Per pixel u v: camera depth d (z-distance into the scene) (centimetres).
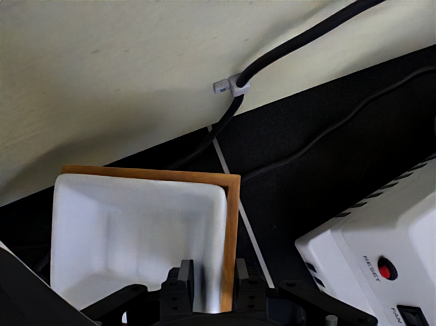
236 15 17.9
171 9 15.4
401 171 34.5
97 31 14.9
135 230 25.5
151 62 19.4
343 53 29.3
